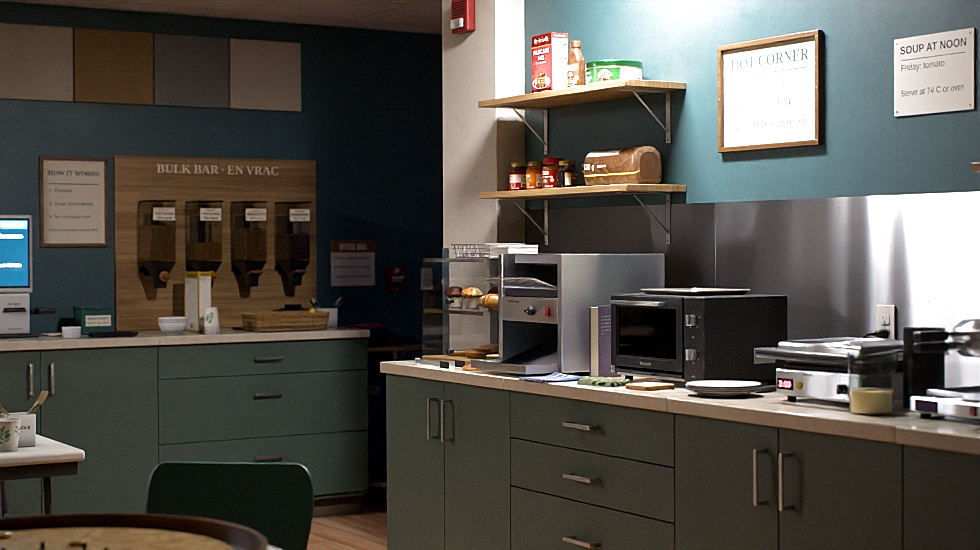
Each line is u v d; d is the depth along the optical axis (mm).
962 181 4204
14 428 4612
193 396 7455
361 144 8568
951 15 4228
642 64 5292
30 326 7654
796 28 4734
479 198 5816
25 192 7634
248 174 8211
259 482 3761
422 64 8757
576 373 5103
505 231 5955
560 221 5795
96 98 7785
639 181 5139
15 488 7029
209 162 8099
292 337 7689
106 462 7242
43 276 7684
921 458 3540
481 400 5129
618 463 4503
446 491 5326
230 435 7554
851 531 3727
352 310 8551
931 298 4296
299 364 7736
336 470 7846
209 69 8087
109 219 7850
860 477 3700
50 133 7694
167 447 7392
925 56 4301
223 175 8139
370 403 8613
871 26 4475
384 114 8638
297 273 8186
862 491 3695
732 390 4229
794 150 4747
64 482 7142
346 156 8522
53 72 7674
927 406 3705
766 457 3975
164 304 7983
